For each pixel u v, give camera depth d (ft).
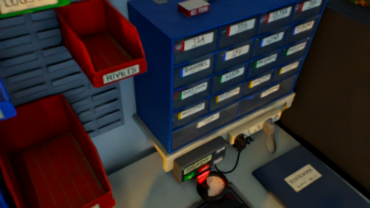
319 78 3.034
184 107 2.272
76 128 2.146
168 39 1.830
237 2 2.220
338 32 2.704
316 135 3.329
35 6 1.287
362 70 2.651
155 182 2.992
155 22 1.935
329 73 2.924
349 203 2.896
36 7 1.293
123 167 3.262
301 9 2.412
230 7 2.154
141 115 2.758
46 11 1.840
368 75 2.624
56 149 2.347
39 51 1.984
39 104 2.170
